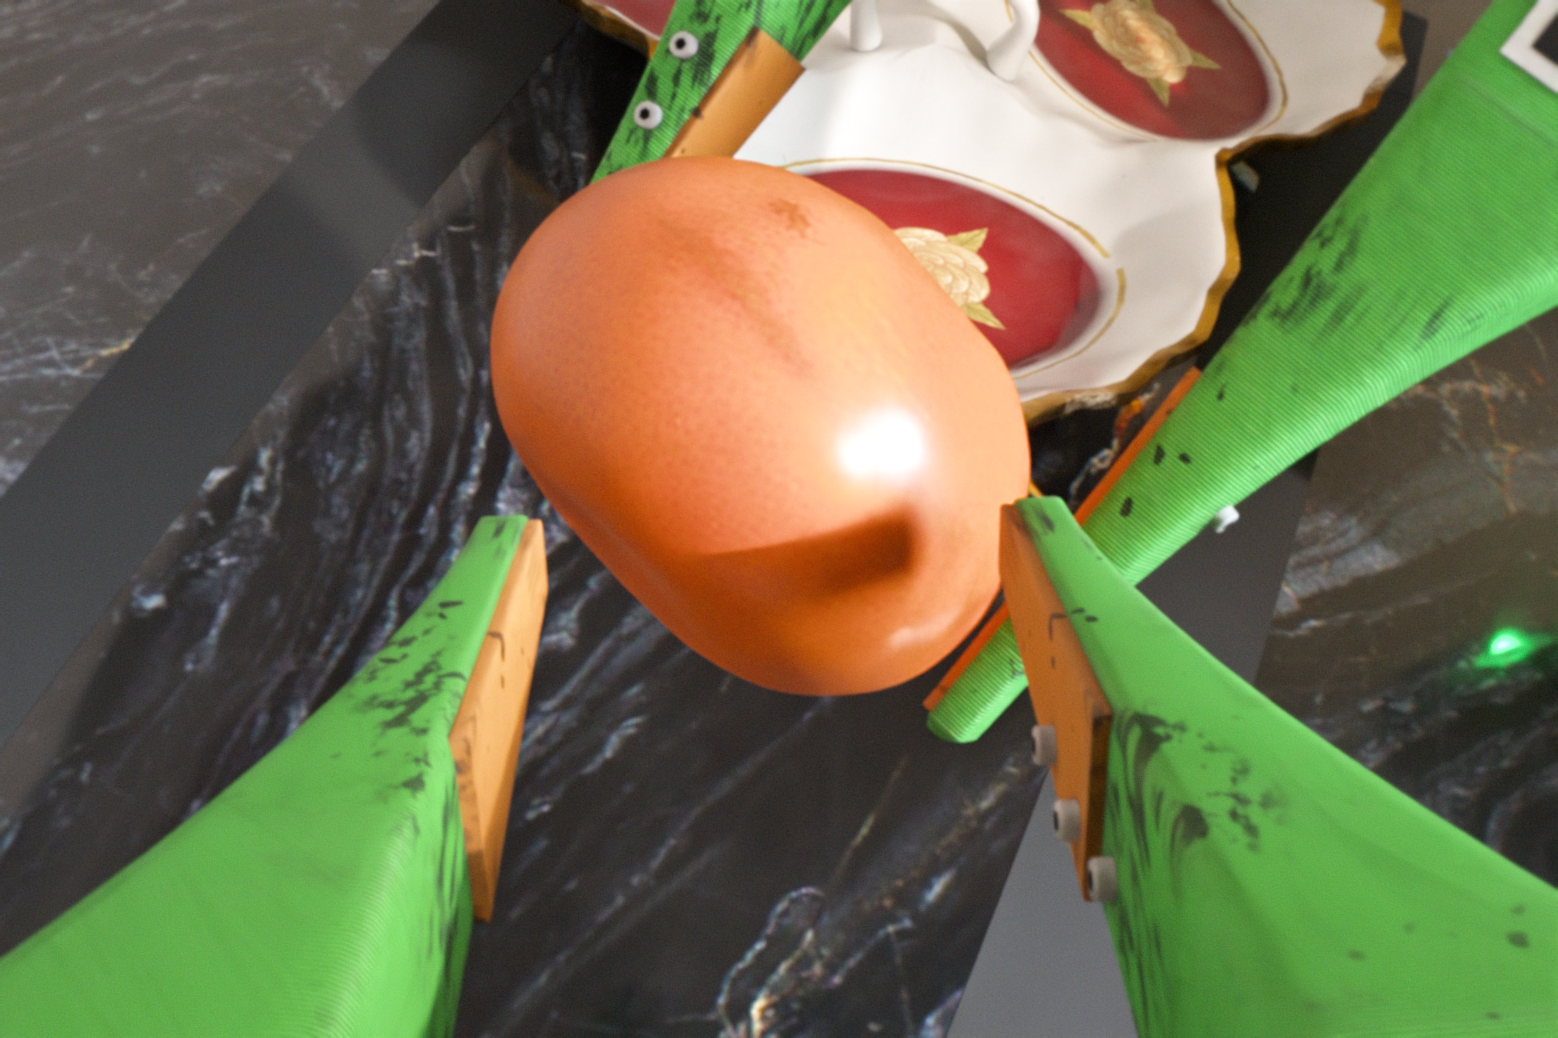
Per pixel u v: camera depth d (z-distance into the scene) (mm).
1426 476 417
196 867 85
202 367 379
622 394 142
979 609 159
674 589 151
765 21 174
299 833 89
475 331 396
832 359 142
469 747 101
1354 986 72
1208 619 383
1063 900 339
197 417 371
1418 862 82
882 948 328
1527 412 436
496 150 430
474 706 105
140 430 367
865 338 143
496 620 118
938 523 147
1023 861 343
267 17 446
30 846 312
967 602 154
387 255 405
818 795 345
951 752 354
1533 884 80
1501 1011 70
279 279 396
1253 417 152
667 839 334
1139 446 157
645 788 340
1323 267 150
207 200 407
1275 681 376
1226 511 162
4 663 332
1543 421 435
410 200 416
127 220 400
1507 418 433
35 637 336
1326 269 150
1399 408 429
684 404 141
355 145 424
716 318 141
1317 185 471
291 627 347
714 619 151
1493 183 144
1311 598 391
